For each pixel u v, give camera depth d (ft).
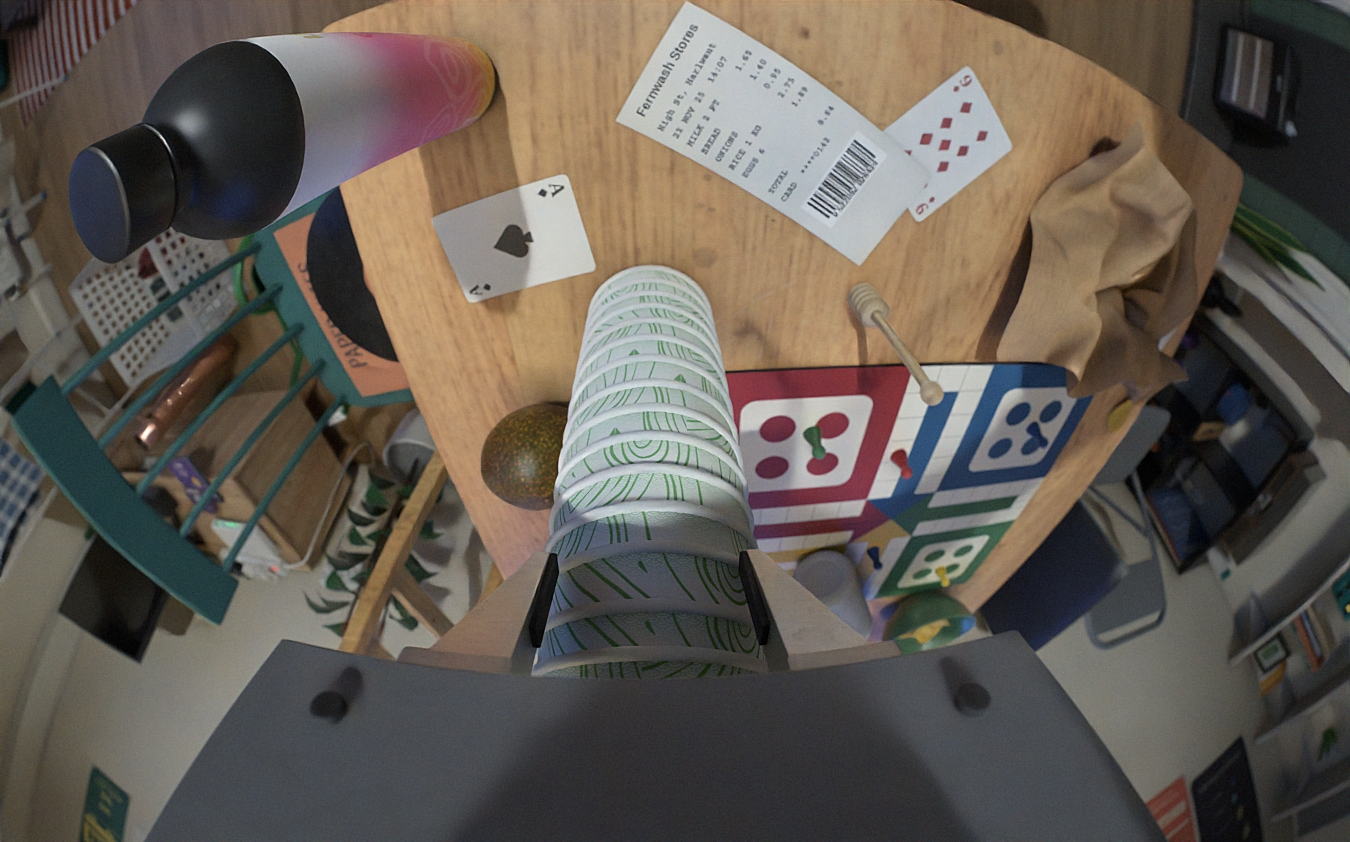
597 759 0.167
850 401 1.124
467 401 1.133
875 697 0.189
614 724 0.185
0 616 1.550
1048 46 0.485
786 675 0.209
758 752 0.168
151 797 1.809
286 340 1.908
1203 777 1.473
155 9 1.216
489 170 0.748
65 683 2.196
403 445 3.897
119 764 1.881
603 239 0.855
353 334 2.032
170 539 1.329
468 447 1.247
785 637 0.309
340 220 1.623
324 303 1.897
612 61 0.621
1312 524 1.459
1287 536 1.832
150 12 1.209
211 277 1.433
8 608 1.719
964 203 0.760
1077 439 1.240
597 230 0.842
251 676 3.005
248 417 3.363
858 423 1.176
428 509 2.282
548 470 0.928
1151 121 0.507
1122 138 0.566
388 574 1.930
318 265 1.757
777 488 1.356
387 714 0.177
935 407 1.135
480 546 4.182
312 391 4.151
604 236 0.851
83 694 2.224
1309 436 1.465
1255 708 1.577
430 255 0.859
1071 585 1.980
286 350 3.778
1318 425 1.438
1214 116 1.502
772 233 0.843
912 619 1.776
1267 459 2.247
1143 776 1.834
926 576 1.813
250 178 0.222
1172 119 0.478
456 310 0.953
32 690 1.621
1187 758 1.715
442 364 1.052
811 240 0.849
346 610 3.623
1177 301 0.703
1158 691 2.334
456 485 1.361
